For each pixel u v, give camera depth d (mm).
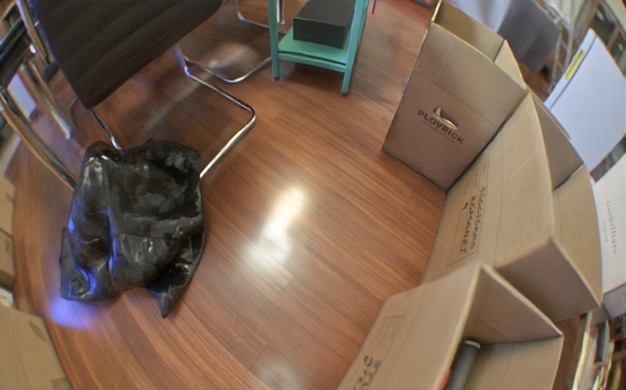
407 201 731
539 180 245
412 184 759
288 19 1238
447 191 758
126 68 337
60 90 1077
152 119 839
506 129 425
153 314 532
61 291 406
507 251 281
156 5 294
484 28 517
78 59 212
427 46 440
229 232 657
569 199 331
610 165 1176
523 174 302
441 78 480
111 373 417
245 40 1105
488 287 265
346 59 802
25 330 235
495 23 728
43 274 481
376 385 322
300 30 805
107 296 484
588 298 151
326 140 813
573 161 311
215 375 486
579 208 281
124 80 358
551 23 534
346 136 826
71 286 429
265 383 492
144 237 495
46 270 493
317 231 674
